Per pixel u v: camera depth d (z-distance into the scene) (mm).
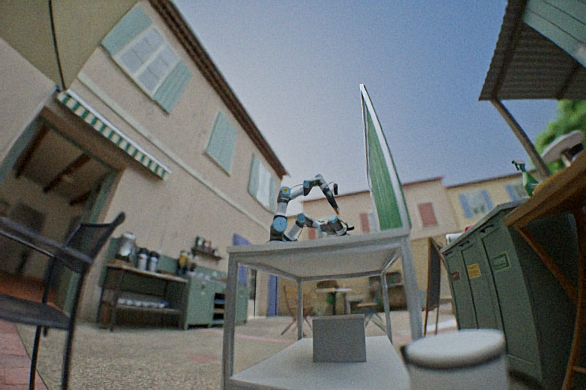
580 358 318
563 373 331
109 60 2445
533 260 597
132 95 2940
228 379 668
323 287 6999
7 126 1158
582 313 347
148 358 1176
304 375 736
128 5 922
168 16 3610
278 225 1238
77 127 2022
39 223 6123
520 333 567
